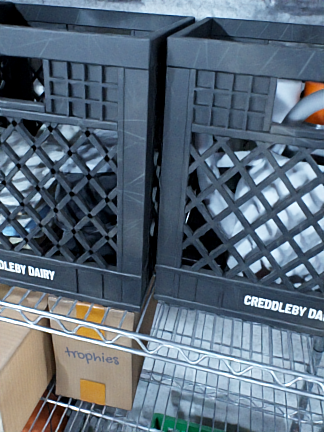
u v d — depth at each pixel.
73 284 0.476
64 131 0.671
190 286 0.471
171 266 0.465
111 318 0.635
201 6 0.770
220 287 0.461
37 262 0.475
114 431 1.345
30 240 0.464
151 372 0.789
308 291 0.440
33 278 0.486
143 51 0.348
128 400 0.704
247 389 1.128
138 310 0.465
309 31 0.614
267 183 0.398
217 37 0.651
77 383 0.711
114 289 0.465
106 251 0.485
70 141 0.674
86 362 0.686
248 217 0.486
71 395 0.727
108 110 0.383
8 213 0.458
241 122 0.384
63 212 0.442
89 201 0.452
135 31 0.650
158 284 0.480
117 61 0.356
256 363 0.435
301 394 0.435
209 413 1.202
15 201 0.494
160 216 0.442
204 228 0.435
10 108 0.399
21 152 0.593
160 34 0.384
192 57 0.366
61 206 0.434
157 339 0.456
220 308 0.470
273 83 0.359
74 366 0.696
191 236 0.443
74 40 0.358
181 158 0.409
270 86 0.360
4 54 0.378
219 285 0.460
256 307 0.460
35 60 0.894
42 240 0.531
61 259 0.465
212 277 0.455
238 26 0.635
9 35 0.369
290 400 1.106
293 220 0.451
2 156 0.577
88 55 0.360
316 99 0.441
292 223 0.453
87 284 0.471
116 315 0.630
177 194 0.426
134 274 0.448
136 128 0.379
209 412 1.200
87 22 0.659
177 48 0.366
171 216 0.439
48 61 0.372
